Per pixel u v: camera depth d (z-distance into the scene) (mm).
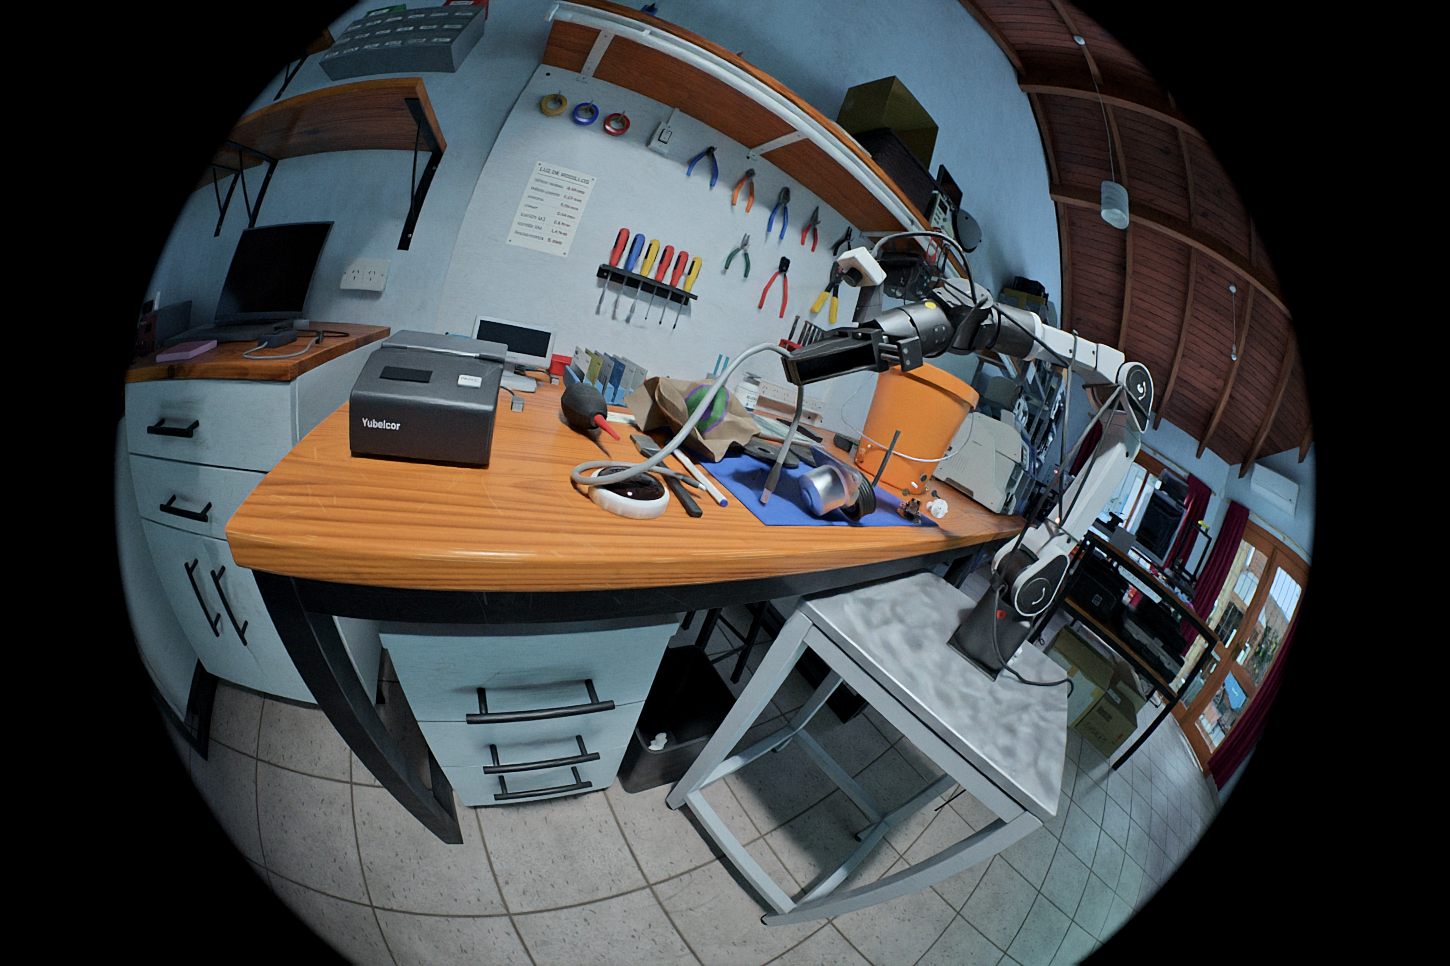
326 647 147
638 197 688
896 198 704
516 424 359
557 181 583
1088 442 2795
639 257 769
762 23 477
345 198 337
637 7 349
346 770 332
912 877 227
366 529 142
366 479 175
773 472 360
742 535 303
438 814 298
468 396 226
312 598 127
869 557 394
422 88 183
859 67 654
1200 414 1328
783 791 741
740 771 778
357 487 164
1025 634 326
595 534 231
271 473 122
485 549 176
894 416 728
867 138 652
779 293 996
